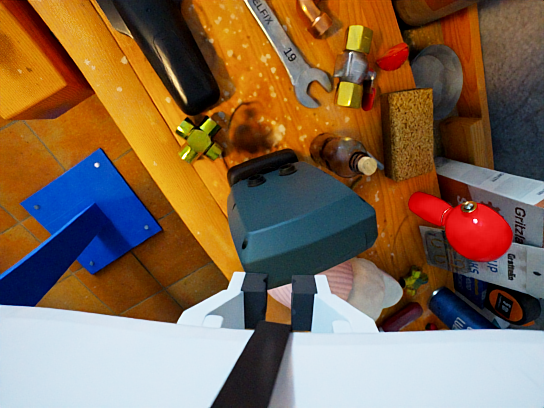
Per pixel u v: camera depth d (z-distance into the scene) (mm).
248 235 165
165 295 1286
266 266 161
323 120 299
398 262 408
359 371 50
